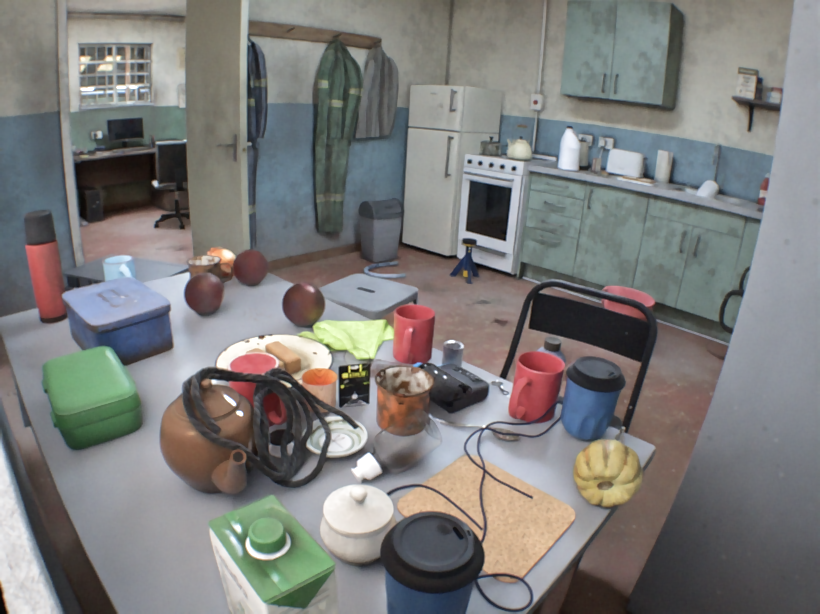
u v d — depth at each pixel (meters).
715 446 0.997
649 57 3.050
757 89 2.764
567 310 1.459
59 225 2.603
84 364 0.769
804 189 0.767
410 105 4.202
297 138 3.662
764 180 2.935
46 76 2.280
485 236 4.038
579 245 3.547
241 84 2.426
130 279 1.086
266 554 0.329
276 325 1.144
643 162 3.416
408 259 4.312
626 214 3.247
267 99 3.227
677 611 1.128
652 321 1.299
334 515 0.528
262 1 3.078
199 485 0.608
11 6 2.023
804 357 0.829
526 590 0.521
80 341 0.950
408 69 4.241
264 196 3.613
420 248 4.663
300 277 3.732
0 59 2.073
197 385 0.604
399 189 4.620
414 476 0.701
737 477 0.970
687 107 3.247
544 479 0.704
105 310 0.918
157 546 0.536
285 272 3.821
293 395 0.726
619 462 0.613
